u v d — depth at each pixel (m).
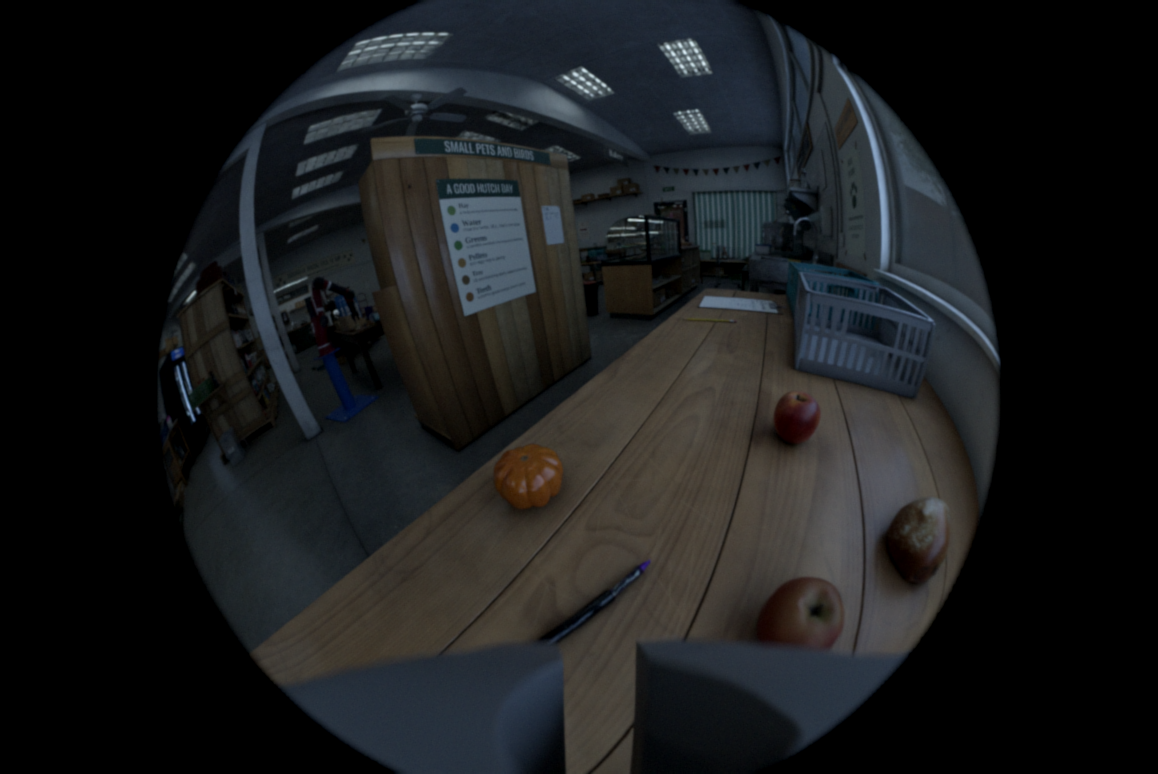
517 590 0.227
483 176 1.405
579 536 0.275
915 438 0.264
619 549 0.256
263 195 2.133
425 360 1.418
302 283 7.184
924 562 0.101
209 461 1.762
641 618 0.192
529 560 0.256
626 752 0.092
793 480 0.284
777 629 0.121
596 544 0.264
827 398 0.408
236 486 1.406
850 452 0.293
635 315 3.779
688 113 3.997
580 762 0.087
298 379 4.111
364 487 1.467
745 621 0.168
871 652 0.083
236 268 3.762
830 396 0.412
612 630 0.186
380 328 2.758
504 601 0.217
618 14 1.269
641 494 0.313
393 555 0.260
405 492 1.422
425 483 1.480
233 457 1.834
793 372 0.504
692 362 0.600
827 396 0.413
